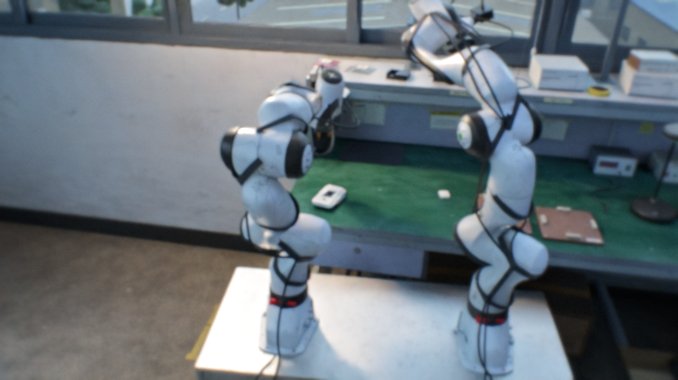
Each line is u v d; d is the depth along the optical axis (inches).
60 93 105.59
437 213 74.58
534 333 63.35
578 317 87.23
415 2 60.74
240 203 110.72
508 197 50.89
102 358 90.07
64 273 109.42
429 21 59.15
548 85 78.13
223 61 95.83
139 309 100.51
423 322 64.80
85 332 95.21
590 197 78.80
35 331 95.24
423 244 70.51
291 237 56.43
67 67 102.37
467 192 79.72
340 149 92.07
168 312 99.91
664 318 99.67
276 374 57.55
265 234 54.23
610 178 83.97
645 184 82.40
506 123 50.16
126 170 111.98
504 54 86.35
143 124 105.57
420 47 59.21
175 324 97.22
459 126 51.95
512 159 49.54
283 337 59.94
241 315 65.53
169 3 92.43
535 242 54.05
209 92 99.40
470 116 50.95
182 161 108.21
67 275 108.87
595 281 101.84
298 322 60.58
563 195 79.23
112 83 102.28
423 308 66.93
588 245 68.29
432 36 59.16
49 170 115.90
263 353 60.29
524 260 53.09
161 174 110.80
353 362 59.29
